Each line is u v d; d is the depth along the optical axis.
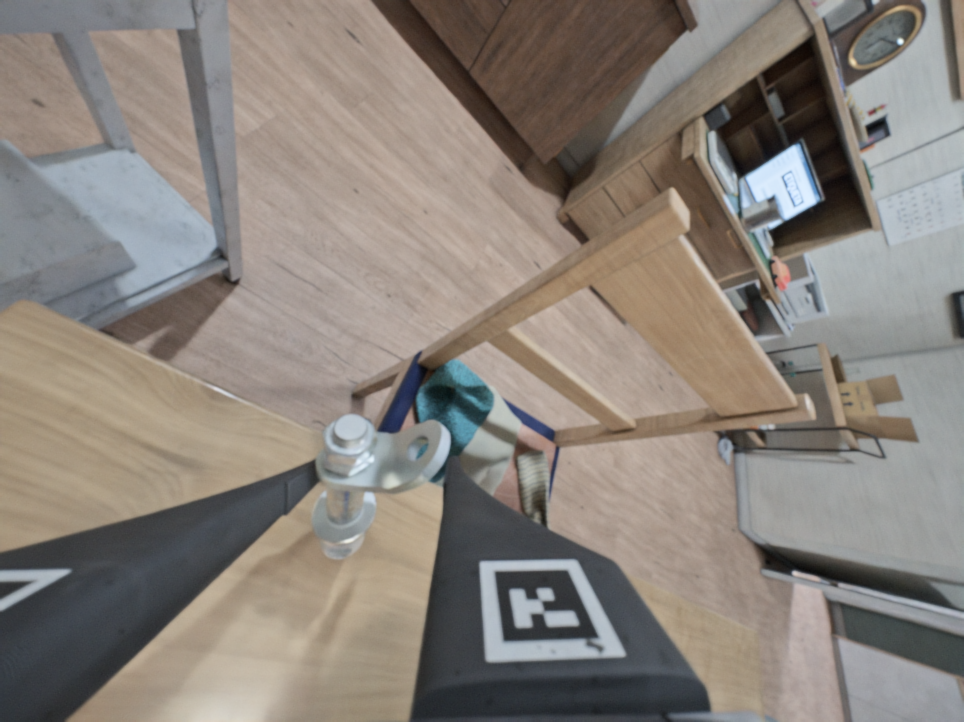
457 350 0.482
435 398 0.536
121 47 0.767
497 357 1.288
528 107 1.390
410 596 0.204
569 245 1.813
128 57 0.771
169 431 0.155
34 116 0.655
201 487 0.157
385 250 1.084
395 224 1.131
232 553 0.076
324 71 1.093
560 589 0.050
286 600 0.167
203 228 0.666
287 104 0.987
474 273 1.313
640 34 1.097
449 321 1.181
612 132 1.739
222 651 0.149
